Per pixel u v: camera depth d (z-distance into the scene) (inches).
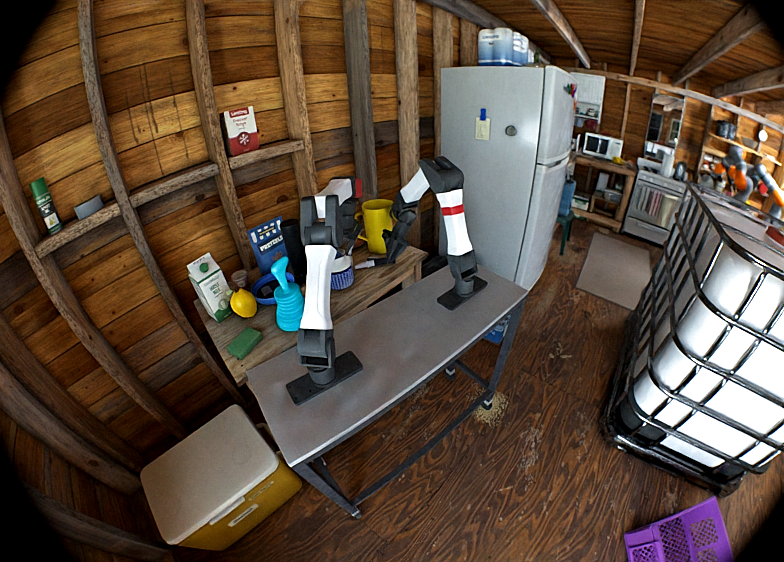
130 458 32.80
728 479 22.51
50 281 19.20
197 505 24.87
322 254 24.67
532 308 80.24
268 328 33.88
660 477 33.18
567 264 99.41
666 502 28.50
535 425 49.84
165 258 37.54
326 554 30.91
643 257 101.44
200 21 23.26
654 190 99.14
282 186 51.13
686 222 41.77
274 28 35.65
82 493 18.33
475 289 36.59
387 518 36.88
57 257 22.10
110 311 31.20
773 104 39.60
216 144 33.77
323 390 24.73
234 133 36.47
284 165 49.69
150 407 35.39
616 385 49.65
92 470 23.56
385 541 33.39
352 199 34.41
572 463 41.41
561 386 56.86
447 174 30.32
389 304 35.39
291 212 54.99
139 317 35.82
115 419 33.42
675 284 39.44
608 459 40.11
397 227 40.96
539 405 53.67
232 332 33.12
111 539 15.19
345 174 62.06
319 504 38.55
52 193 19.35
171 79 27.75
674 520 24.75
